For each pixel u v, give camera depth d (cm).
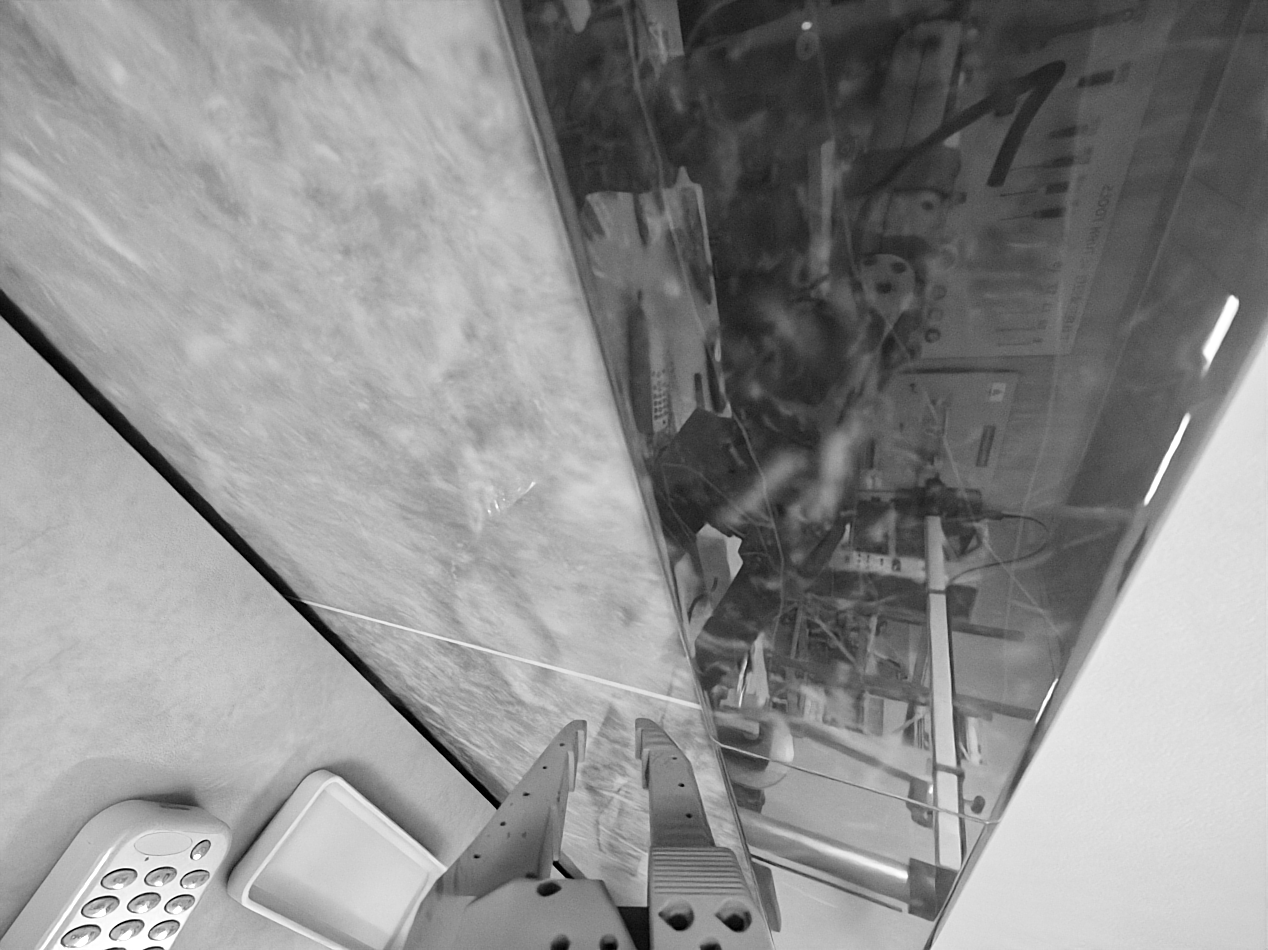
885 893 19.5
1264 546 9.3
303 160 9.2
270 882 24.6
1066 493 6.9
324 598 24.9
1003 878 21.8
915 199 5.5
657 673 17.0
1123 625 11.5
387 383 12.4
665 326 7.5
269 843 23.7
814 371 7.1
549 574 15.4
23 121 11.2
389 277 10.2
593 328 8.2
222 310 13.0
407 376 12.0
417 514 16.1
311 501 18.3
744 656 12.5
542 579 15.8
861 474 7.9
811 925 26.6
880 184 5.5
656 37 5.4
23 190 12.8
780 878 23.3
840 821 16.7
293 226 10.3
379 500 16.4
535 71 6.1
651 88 5.7
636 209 6.6
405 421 13.1
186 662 21.3
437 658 24.4
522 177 7.9
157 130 10.0
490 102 7.4
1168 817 15.2
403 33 7.2
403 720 31.7
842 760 14.0
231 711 22.9
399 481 15.2
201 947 22.4
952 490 7.5
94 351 17.1
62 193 12.3
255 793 24.1
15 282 16.0
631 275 7.2
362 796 27.5
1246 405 8.1
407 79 7.6
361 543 19.1
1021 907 22.9
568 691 20.9
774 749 15.1
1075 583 7.8
